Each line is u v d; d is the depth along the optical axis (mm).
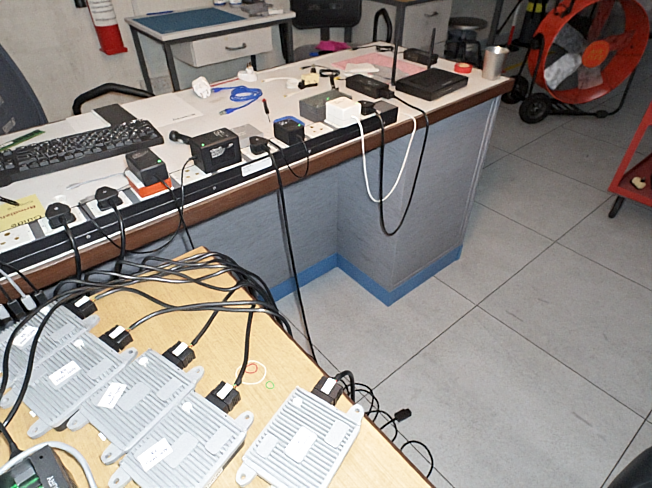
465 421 1283
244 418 482
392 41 2765
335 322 1579
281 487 425
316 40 2957
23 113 1465
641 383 1380
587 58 2722
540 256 1860
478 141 1462
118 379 512
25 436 490
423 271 1682
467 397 1344
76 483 448
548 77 2906
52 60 2047
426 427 1269
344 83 1328
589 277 1758
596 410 1309
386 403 1329
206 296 659
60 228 687
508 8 4222
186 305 618
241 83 1331
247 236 1391
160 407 484
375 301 1659
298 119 1086
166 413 487
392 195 1347
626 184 1993
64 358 535
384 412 1297
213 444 452
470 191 1607
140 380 511
